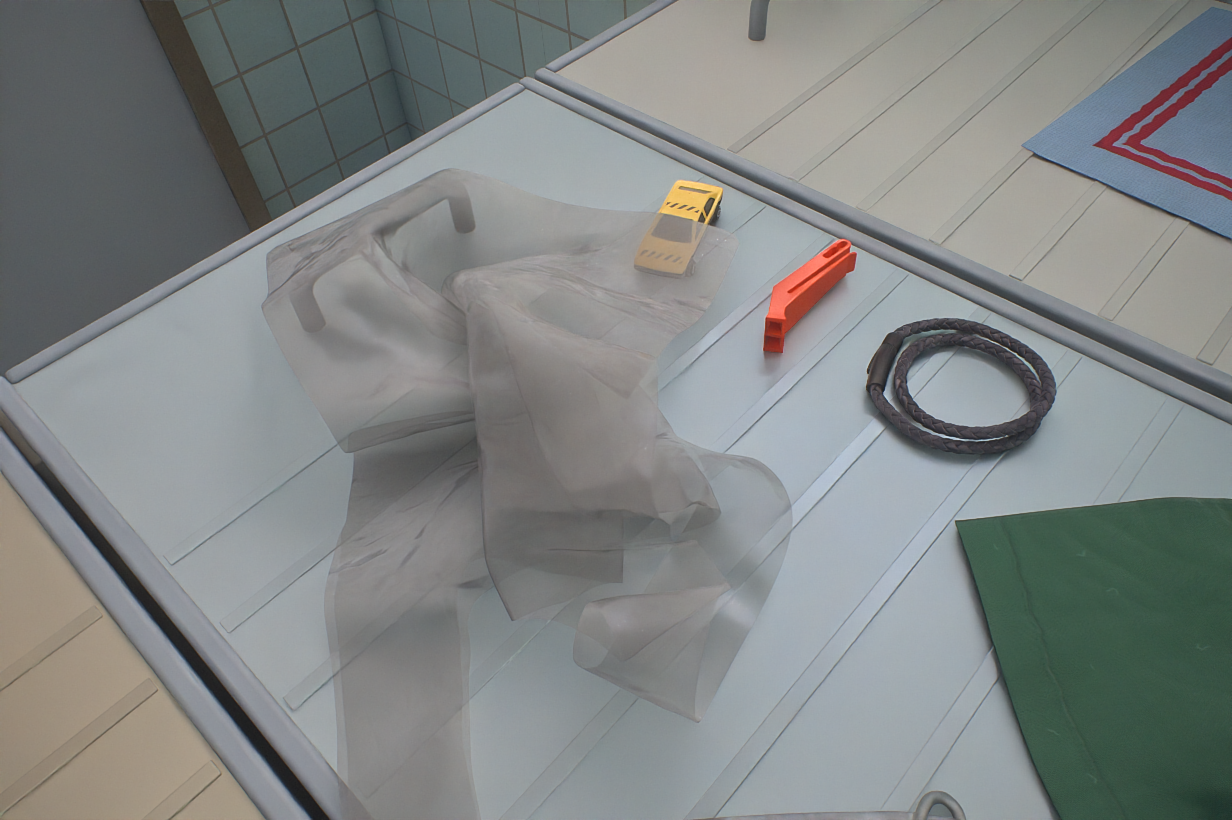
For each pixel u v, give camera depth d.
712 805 0.278
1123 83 0.529
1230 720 0.272
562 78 0.567
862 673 0.304
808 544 0.338
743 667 0.307
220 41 1.229
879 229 0.453
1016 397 0.379
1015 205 0.463
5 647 0.329
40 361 0.423
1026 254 0.438
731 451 0.369
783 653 0.310
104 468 0.381
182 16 1.176
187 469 0.379
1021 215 0.458
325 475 0.372
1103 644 0.304
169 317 0.443
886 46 0.576
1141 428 0.365
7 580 0.347
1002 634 0.305
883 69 0.558
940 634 0.311
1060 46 0.563
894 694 0.298
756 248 0.452
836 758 0.286
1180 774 0.266
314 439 0.386
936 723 0.292
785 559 0.334
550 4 1.090
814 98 0.540
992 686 0.297
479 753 0.293
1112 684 0.294
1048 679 0.296
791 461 0.364
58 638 0.328
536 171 0.507
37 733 0.306
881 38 0.580
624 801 0.281
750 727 0.294
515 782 0.287
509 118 0.545
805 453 0.366
